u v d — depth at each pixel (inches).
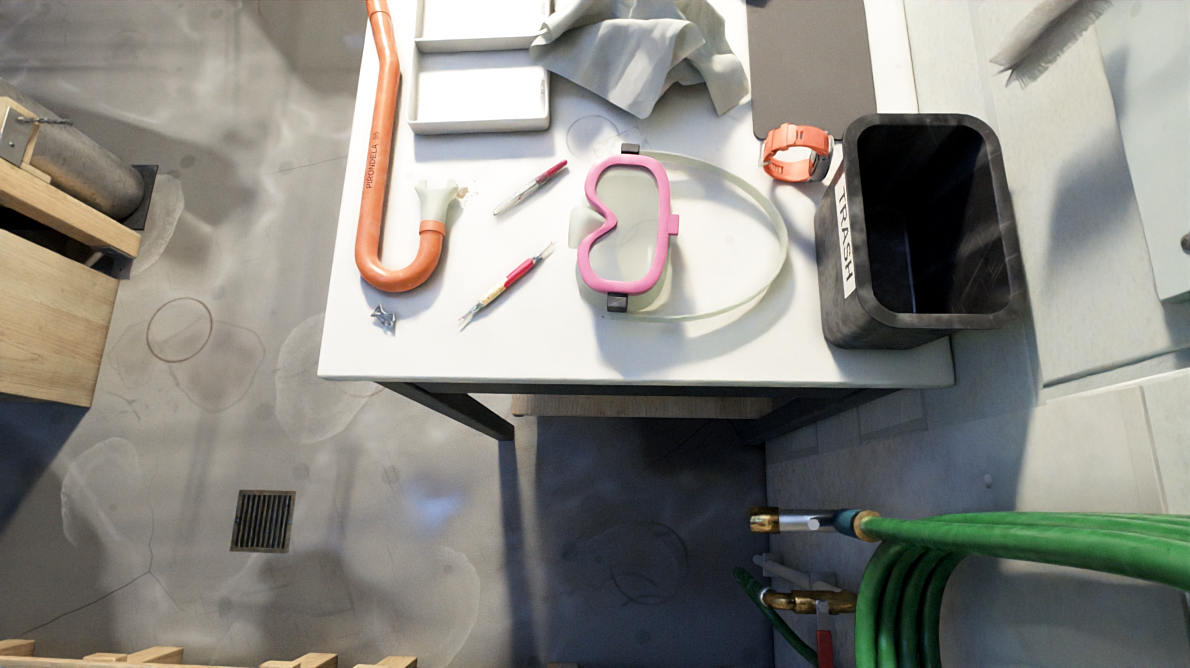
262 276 66.24
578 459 59.99
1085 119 18.55
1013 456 21.73
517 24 30.69
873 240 26.98
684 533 57.85
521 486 59.51
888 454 31.94
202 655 56.52
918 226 26.21
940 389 26.99
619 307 24.80
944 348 25.81
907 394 30.17
